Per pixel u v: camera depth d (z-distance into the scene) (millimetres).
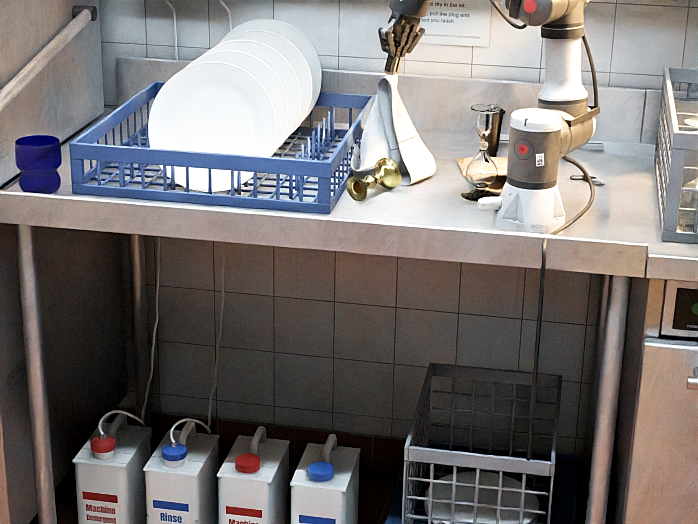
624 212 2471
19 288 2654
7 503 2692
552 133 2300
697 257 2261
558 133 2312
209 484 2922
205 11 2991
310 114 2889
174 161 2449
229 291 3234
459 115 2951
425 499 2688
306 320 3223
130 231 2440
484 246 2321
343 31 2948
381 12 2917
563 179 2651
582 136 2408
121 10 3028
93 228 2452
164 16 3013
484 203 2362
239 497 2822
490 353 3163
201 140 2528
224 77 2517
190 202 2473
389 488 3256
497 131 2749
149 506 2863
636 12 2815
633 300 2828
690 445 2414
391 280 3143
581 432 3193
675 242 2327
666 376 2375
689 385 2307
